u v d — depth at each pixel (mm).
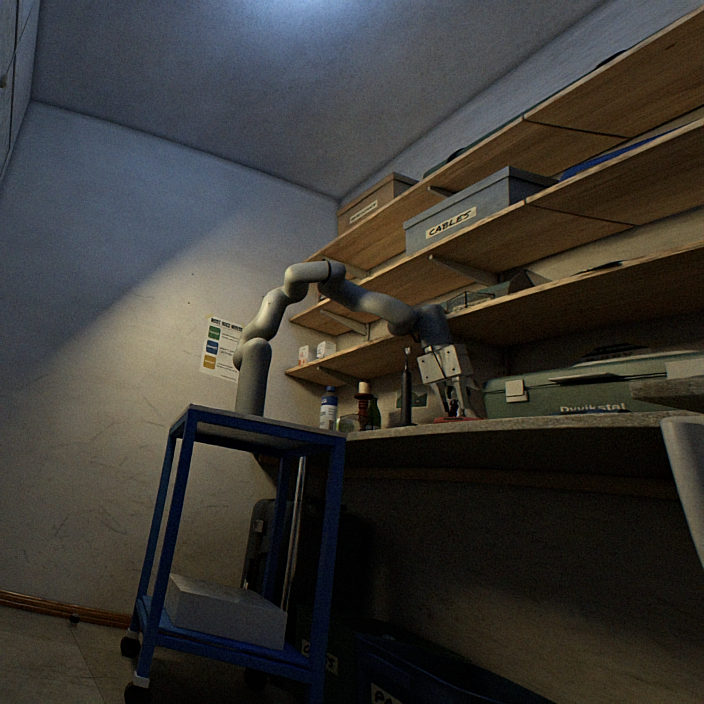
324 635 1003
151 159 2248
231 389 2000
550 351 1214
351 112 1835
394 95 1720
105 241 2096
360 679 1078
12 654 1215
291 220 2275
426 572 1377
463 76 1607
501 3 1409
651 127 1177
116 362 1962
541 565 1123
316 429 1149
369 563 1594
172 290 2079
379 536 1585
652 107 1134
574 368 943
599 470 1029
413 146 1894
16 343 1928
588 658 1033
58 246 2060
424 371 1239
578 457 969
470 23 1461
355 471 1769
